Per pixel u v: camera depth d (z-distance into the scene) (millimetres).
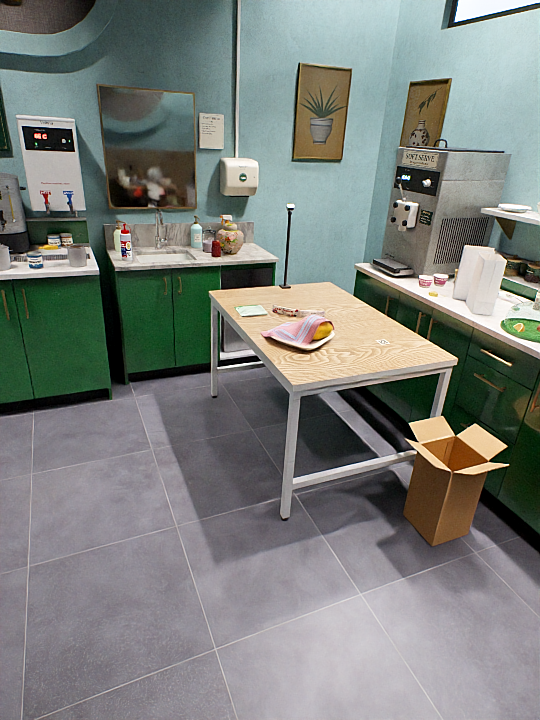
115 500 2293
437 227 2690
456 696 1585
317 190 3743
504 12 2732
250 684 1580
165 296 3113
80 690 1541
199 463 2571
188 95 3090
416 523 2214
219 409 3067
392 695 1575
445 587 1955
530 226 2680
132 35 2864
